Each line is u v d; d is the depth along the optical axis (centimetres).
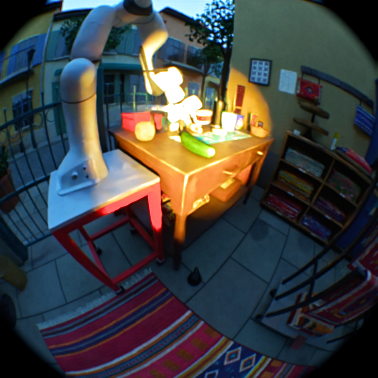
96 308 47.3
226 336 42.5
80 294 51.1
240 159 65.5
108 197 34.4
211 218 100.3
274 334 35.9
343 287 13.4
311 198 97.6
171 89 58.2
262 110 138.7
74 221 27.3
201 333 45.2
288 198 123.5
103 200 33.1
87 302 48.5
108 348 27.0
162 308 57.7
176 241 57.6
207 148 38.0
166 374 19.4
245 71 128.9
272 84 113.8
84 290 54.6
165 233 85.6
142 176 45.0
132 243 94.8
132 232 98.7
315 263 38.3
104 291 59.1
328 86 62.6
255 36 89.8
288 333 27.8
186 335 44.0
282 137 133.4
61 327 23.8
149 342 37.7
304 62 69.4
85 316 39.7
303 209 109.5
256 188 176.4
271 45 84.8
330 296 17.1
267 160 159.1
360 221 50.2
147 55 36.8
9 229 35.4
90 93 25.1
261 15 60.5
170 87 53.1
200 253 94.1
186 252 94.1
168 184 48.1
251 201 151.3
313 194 96.0
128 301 57.7
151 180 43.4
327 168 77.5
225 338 41.2
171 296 65.1
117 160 54.0
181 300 63.7
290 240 102.3
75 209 28.5
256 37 89.9
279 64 93.6
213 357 30.5
